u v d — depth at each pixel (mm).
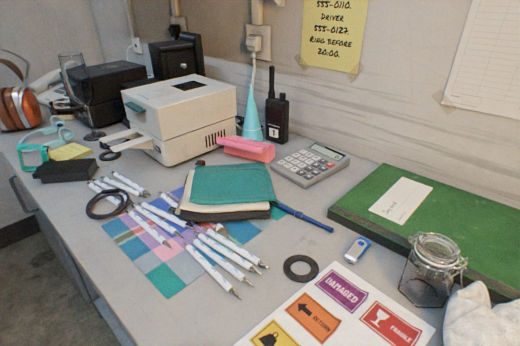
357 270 454
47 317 1232
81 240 515
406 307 402
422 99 596
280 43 777
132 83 881
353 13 623
